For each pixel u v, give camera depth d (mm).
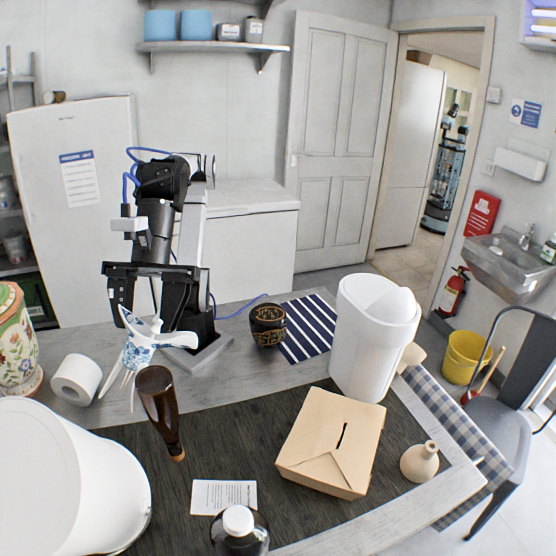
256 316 734
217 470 498
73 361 565
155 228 439
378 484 483
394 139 2585
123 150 1407
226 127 2157
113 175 1445
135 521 345
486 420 1085
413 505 444
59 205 1404
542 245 1423
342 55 2046
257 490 472
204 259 1876
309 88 2093
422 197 3188
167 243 453
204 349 732
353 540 399
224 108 2085
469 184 1833
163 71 1822
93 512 242
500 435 1017
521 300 1381
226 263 1942
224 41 1687
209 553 373
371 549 384
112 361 692
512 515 1047
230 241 1881
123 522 309
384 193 2817
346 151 2445
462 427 590
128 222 372
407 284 2790
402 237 3349
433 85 2580
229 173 2330
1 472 222
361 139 2430
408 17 1933
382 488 476
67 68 1580
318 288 1008
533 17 1035
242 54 1937
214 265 1920
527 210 1481
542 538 898
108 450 347
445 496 452
